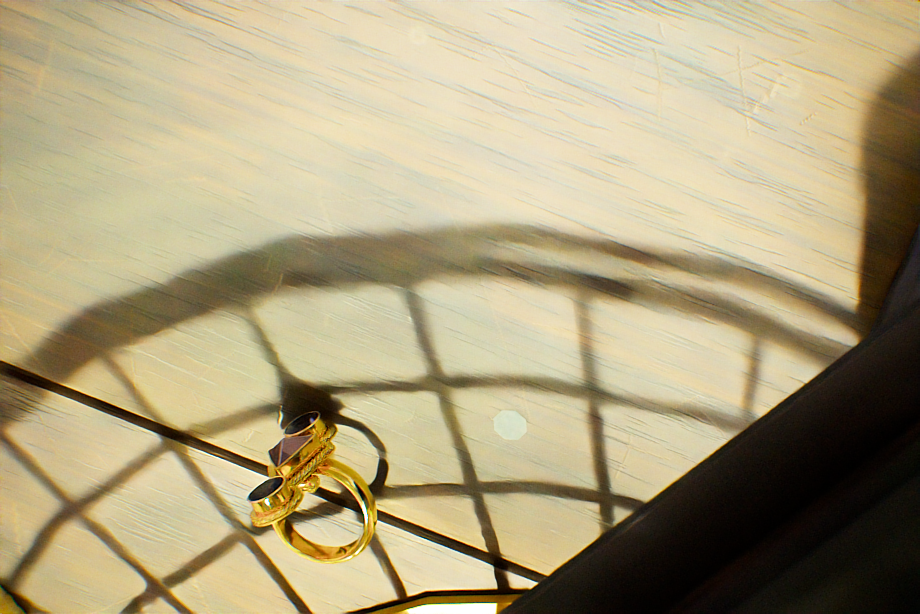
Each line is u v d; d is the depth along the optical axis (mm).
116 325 432
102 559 463
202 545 455
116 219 419
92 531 460
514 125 392
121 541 459
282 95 398
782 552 60
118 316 431
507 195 399
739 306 401
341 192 406
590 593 61
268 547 452
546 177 396
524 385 419
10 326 437
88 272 427
